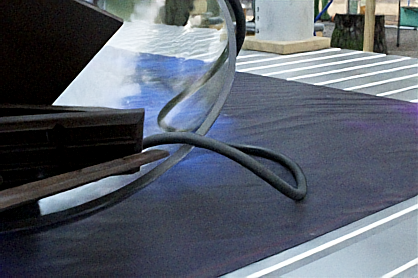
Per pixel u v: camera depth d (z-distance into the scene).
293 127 0.642
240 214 0.431
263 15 1.134
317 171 0.513
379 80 0.875
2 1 0.304
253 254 0.373
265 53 1.122
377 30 5.144
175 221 0.421
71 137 0.354
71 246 0.386
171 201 0.455
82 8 0.316
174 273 0.352
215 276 0.348
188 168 0.524
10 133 0.340
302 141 0.594
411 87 0.832
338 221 0.416
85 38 0.332
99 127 0.348
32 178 0.393
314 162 0.535
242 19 0.458
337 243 0.391
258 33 1.154
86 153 0.374
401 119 0.667
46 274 0.351
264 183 0.488
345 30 5.215
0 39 0.322
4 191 0.254
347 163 0.531
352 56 1.079
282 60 1.045
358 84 0.850
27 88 0.352
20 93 0.354
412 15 8.434
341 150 0.566
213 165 0.531
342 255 0.371
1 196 0.249
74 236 0.399
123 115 0.347
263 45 1.130
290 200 0.454
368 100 0.754
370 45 1.869
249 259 0.367
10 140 0.348
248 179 0.497
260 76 0.908
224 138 0.608
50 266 0.360
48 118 0.340
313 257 0.379
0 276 0.348
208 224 0.416
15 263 0.364
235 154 0.389
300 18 1.128
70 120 0.343
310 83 0.860
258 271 0.354
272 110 0.712
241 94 0.794
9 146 0.352
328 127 0.640
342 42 5.256
